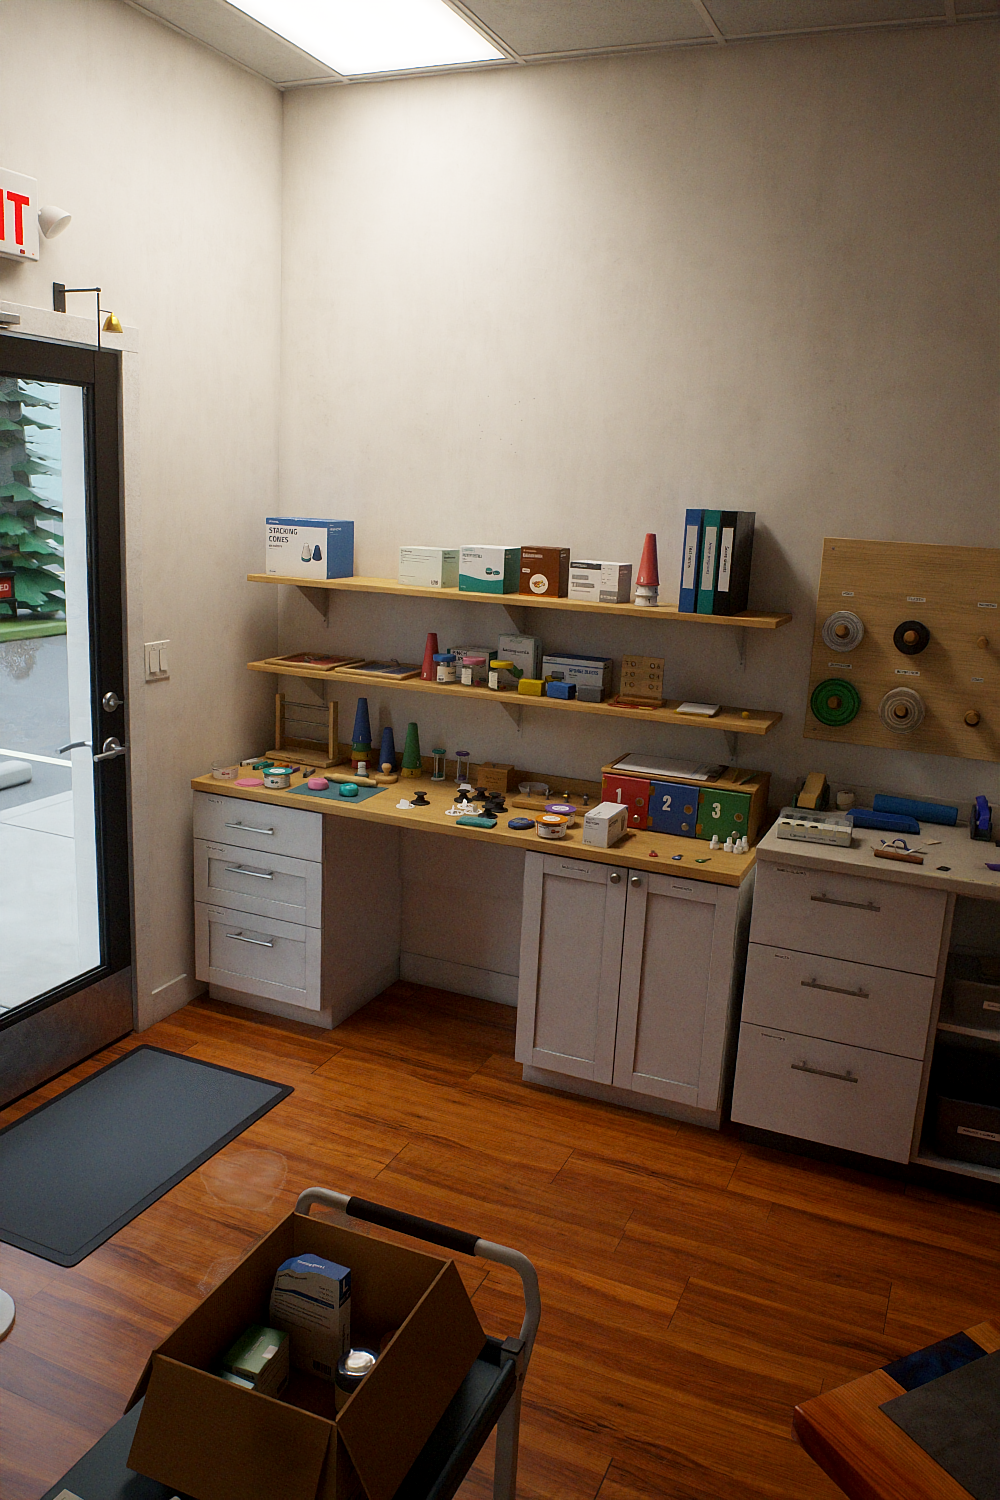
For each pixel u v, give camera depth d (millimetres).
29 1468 2033
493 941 4003
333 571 3782
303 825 3572
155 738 3584
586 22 3072
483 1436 1371
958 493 3150
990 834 3081
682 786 3319
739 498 3390
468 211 3558
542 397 3574
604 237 3406
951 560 3169
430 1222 1580
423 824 3387
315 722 4131
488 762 3809
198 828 3742
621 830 3306
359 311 3768
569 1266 2665
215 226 3520
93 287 3097
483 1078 3505
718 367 3345
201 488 3629
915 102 3012
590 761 3734
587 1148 3155
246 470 3830
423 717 3951
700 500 3437
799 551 3350
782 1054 3045
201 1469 1193
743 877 3082
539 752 3800
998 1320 1451
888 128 3050
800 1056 3026
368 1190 2917
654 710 3386
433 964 4103
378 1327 1492
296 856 3604
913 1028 2892
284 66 3512
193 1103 3269
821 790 3319
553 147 3416
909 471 3190
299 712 4151
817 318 3212
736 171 3224
